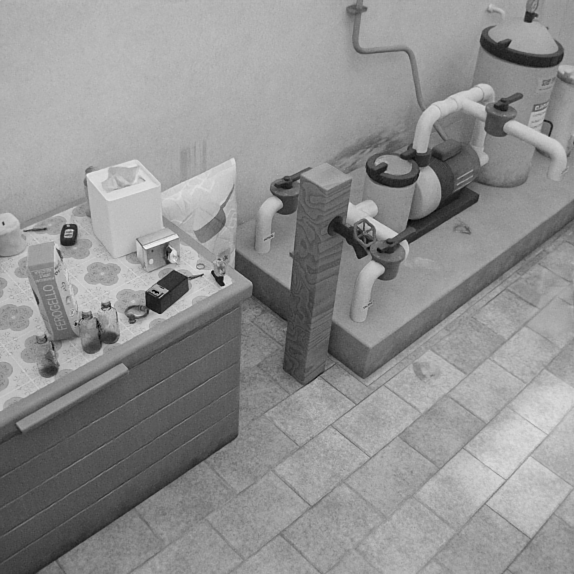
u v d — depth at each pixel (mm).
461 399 2059
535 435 1969
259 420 1955
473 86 2600
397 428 1963
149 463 1648
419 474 1848
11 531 1402
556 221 2676
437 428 1971
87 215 1688
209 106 2027
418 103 2592
